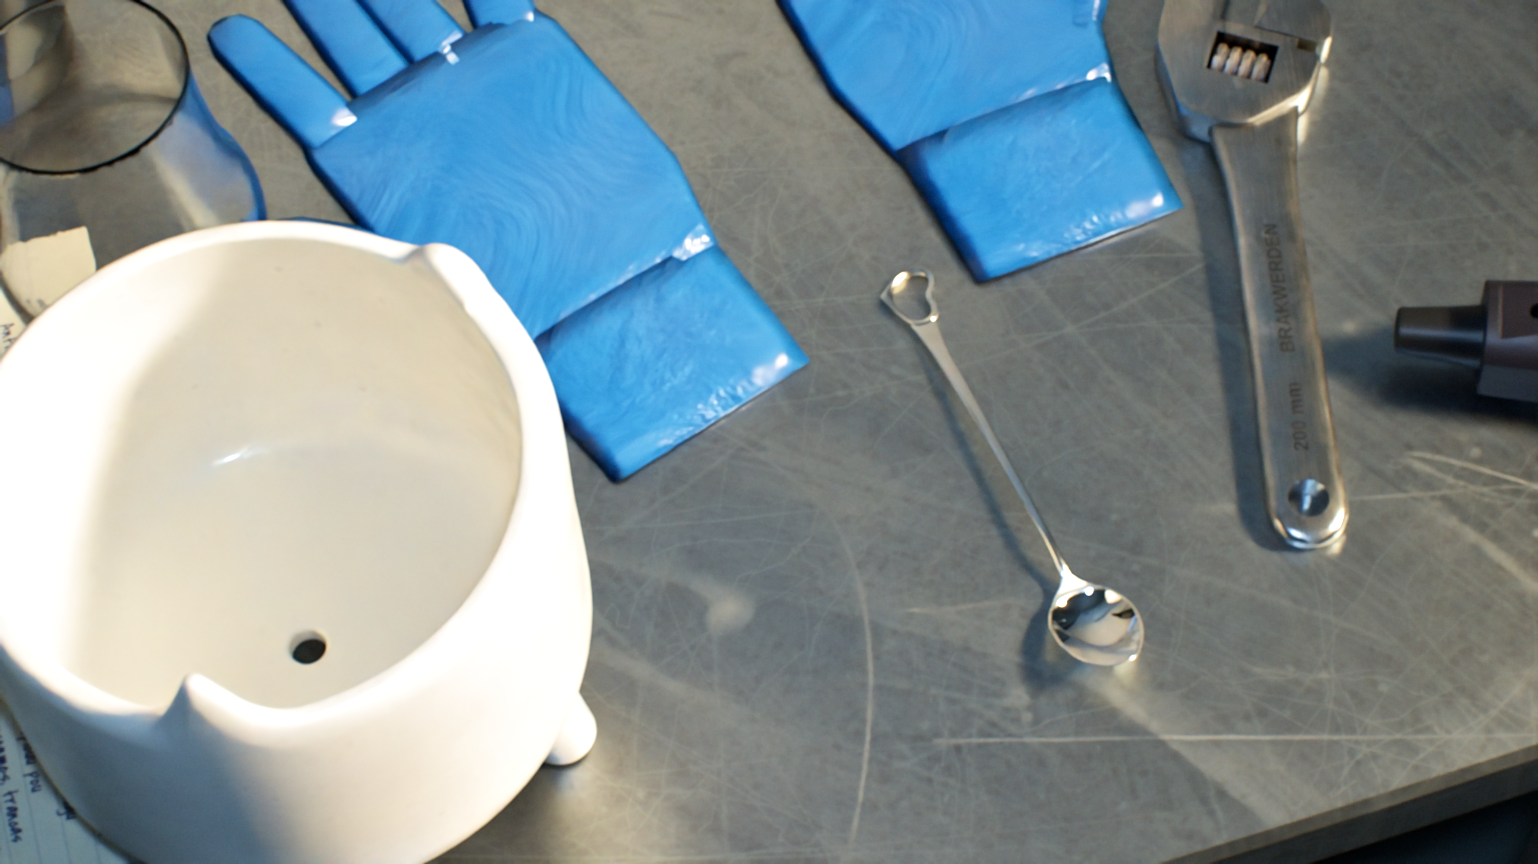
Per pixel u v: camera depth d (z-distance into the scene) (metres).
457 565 0.780
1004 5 0.927
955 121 0.906
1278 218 0.873
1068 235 0.881
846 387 0.860
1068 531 0.832
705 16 0.936
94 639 0.771
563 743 0.787
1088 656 0.800
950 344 0.867
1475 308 0.837
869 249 0.886
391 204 0.896
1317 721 0.797
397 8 0.938
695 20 0.935
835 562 0.830
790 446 0.850
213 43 0.936
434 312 0.733
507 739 0.709
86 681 0.764
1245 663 0.808
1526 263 0.874
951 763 0.796
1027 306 0.873
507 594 0.674
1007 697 0.805
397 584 0.778
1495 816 1.700
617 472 0.846
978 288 0.877
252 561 0.783
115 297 0.727
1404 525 0.828
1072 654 0.800
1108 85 0.911
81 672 0.765
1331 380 0.855
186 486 0.794
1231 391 0.854
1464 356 0.836
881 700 0.806
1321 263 0.877
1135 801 0.787
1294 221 0.873
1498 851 1.689
